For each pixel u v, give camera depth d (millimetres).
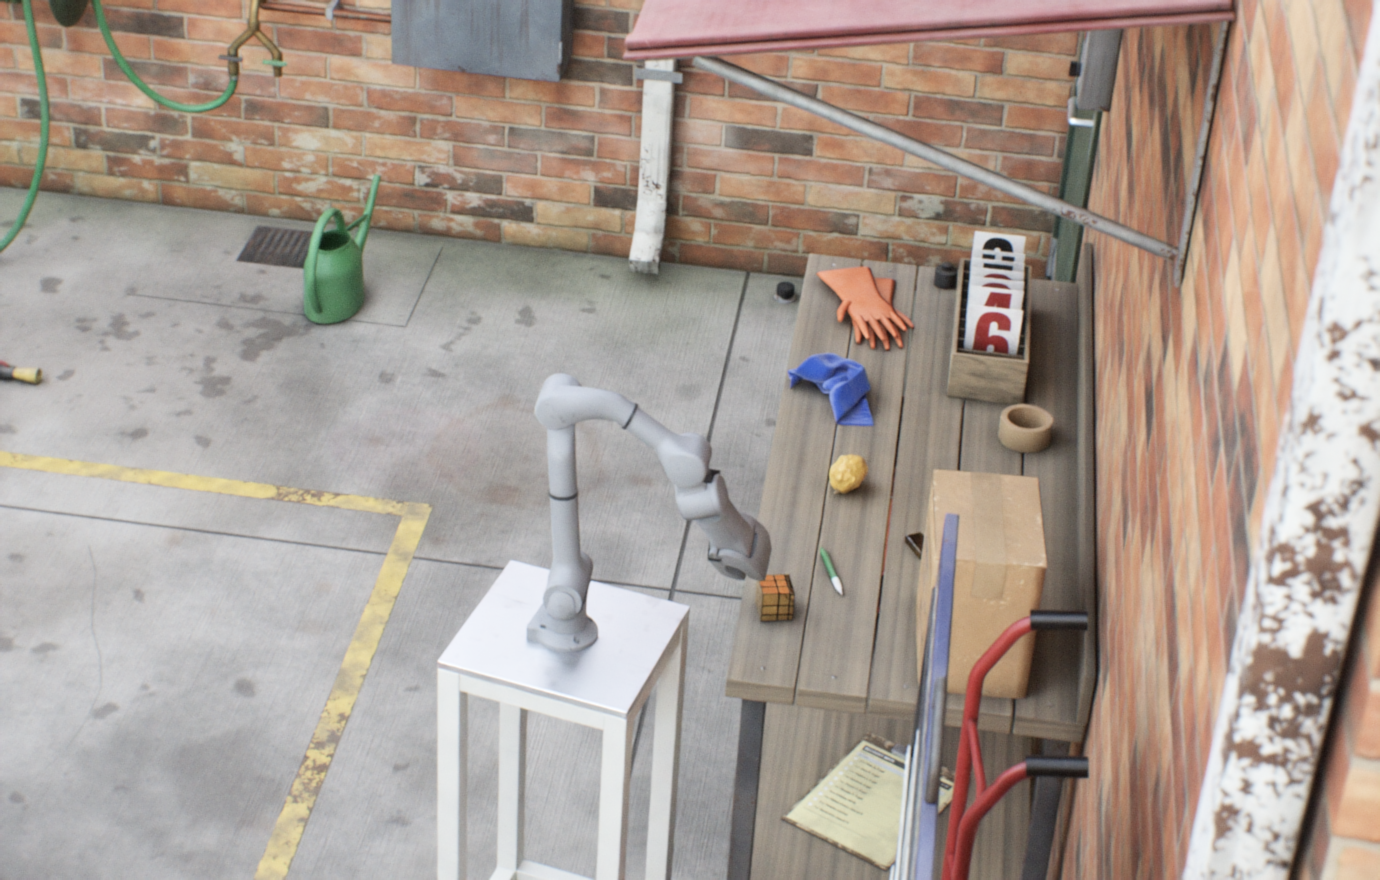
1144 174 4203
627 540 5858
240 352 6484
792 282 6967
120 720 5203
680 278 6951
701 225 6944
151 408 6232
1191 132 3528
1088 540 4281
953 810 4008
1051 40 6509
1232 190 2982
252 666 5380
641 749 5216
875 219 6860
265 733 5193
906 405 4814
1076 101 5671
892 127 6705
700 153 6825
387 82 6840
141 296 6702
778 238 6933
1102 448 4392
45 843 4875
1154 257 3855
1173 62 3923
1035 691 4077
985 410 4814
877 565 4355
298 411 6257
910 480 4591
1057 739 4035
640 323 6726
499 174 6946
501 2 6448
